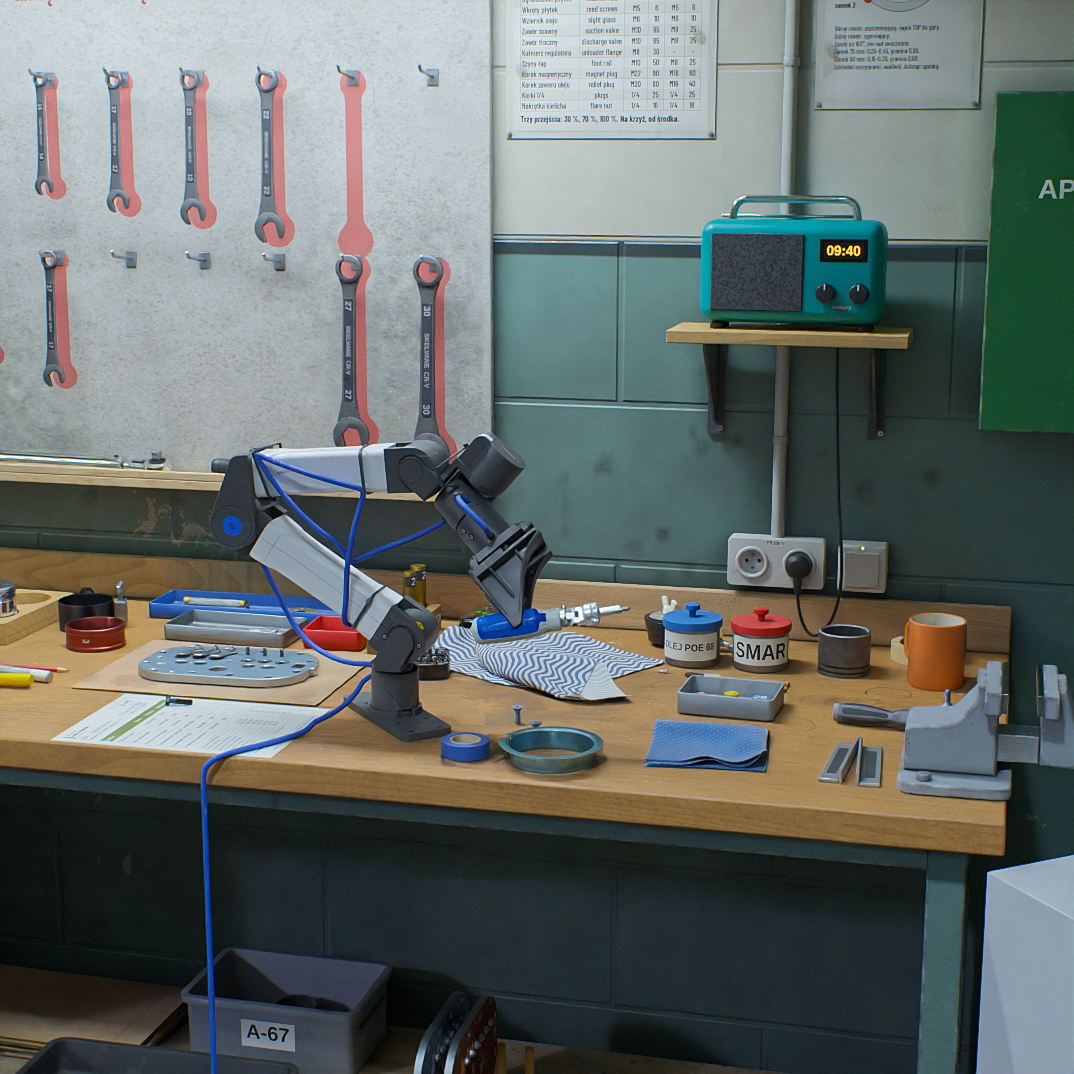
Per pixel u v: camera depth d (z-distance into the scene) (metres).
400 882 3.103
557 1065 2.960
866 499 2.783
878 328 2.678
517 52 2.775
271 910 3.174
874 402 2.691
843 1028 2.960
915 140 2.662
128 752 2.310
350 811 2.301
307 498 3.006
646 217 2.779
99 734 2.361
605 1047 3.070
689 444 2.832
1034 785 2.806
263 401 2.972
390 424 2.926
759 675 2.636
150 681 2.587
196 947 3.225
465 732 2.314
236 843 3.165
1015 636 2.769
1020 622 2.763
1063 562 2.730
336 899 3.139
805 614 2.813
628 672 2.637
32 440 3.087
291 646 2.787
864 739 2.349
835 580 2.819
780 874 2.935
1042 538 2.730
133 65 2.912
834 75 2.670
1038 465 2.711
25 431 3.087
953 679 2.557
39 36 2.942
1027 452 2.711
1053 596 2.743
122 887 3.238
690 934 2.993
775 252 2.612
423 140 2.822
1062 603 2.742
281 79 2.856
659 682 2.601
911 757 2.183
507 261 2.845
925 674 2.558
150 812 3.194
